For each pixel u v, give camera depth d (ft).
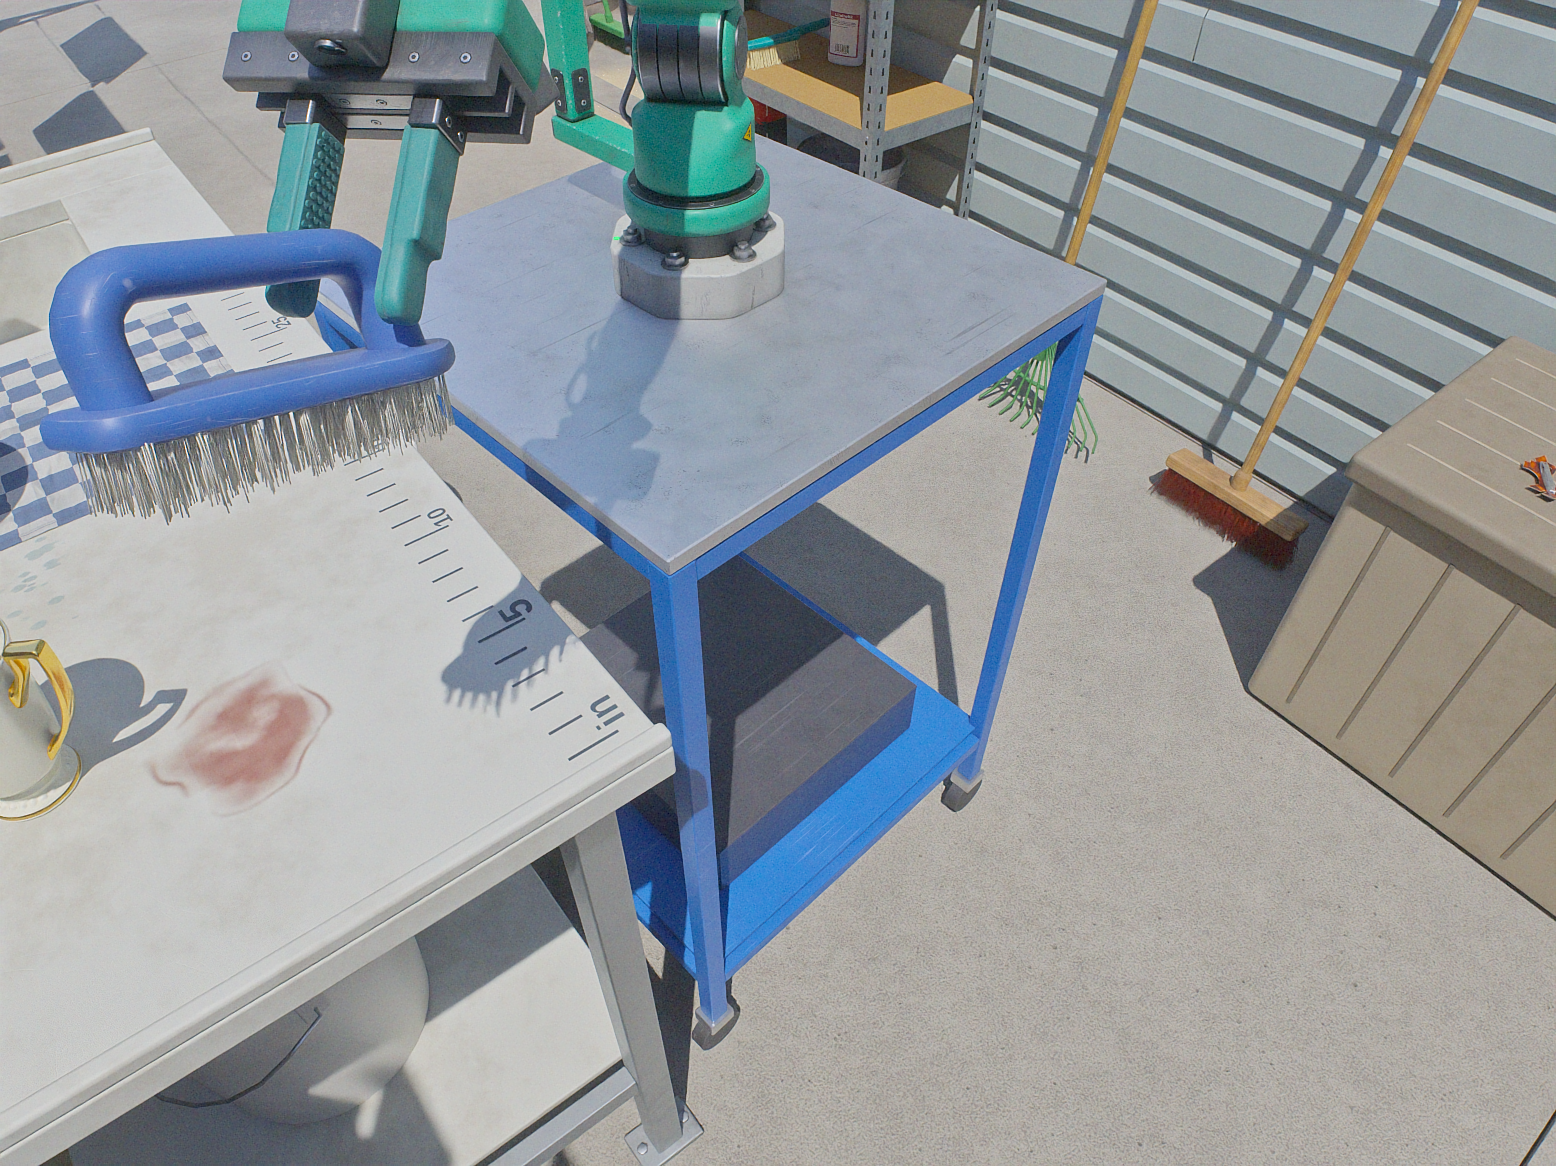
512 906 4.101
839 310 3.170
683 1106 4.431
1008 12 7.393
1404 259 5.927
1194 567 6.820
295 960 1.793
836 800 4.732
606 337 3.068
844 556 6.904
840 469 2.741
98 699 2.264
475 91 1.215
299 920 1.897
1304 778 5.644
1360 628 5.207
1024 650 6.317
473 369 2.954
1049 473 3.828
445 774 2.127
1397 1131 4.337
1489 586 4.547
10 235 4.067
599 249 3.454
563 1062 3.670
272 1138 3.473
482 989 3.860
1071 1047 4.634
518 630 2.409
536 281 3.306
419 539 2.626
